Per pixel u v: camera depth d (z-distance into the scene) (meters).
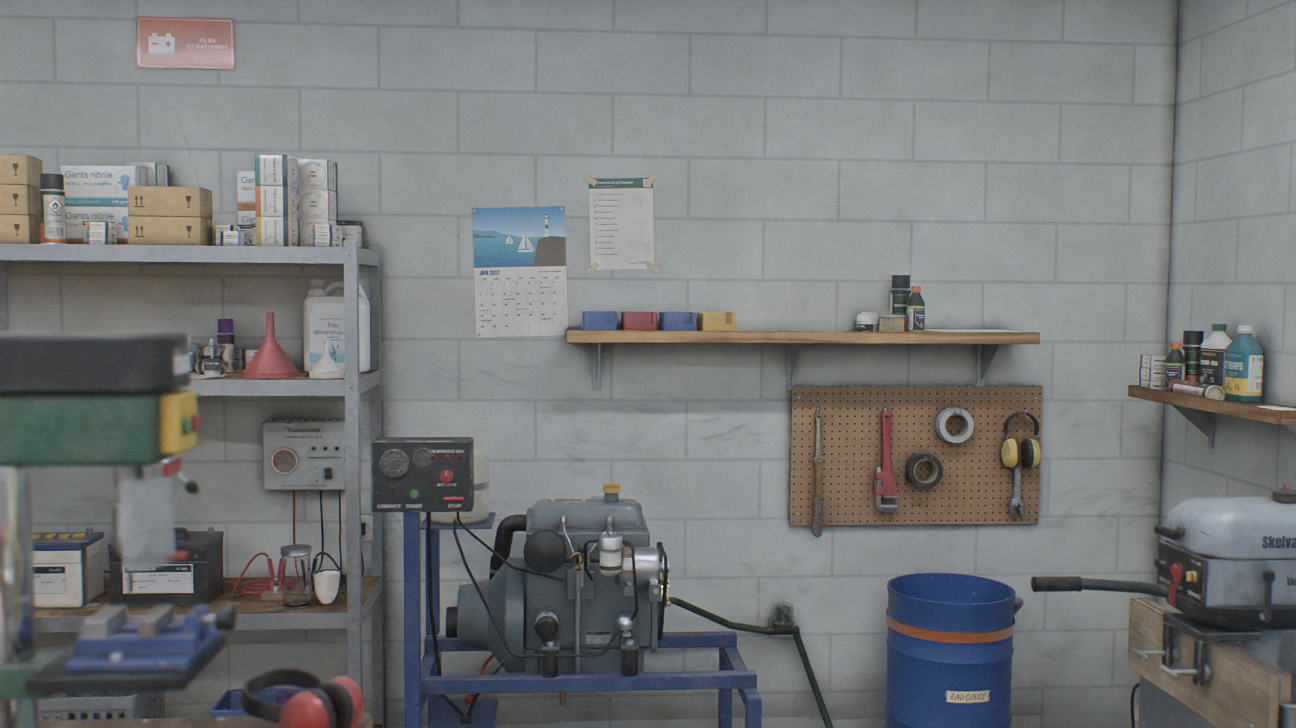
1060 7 3.929
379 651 3.899
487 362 3.863
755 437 3.949
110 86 3.712
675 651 3.979
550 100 3.821
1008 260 3.974
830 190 3.911
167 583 3.480
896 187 3.928
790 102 3.881
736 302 3.913
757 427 3.948
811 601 4.003
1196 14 3.853
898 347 3.966
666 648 3.976
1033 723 4.095
